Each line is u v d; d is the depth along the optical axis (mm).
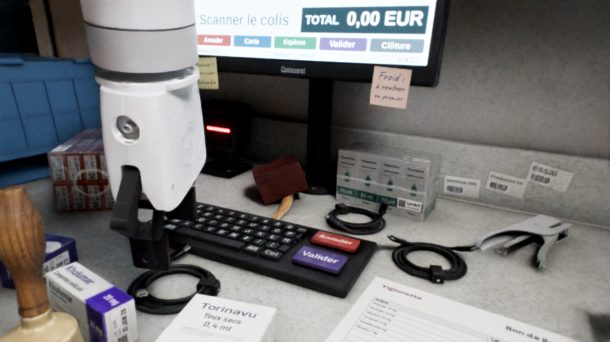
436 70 523
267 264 462
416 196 612
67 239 466
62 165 592
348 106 784
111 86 289
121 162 303
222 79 910
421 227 598
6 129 655
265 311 352
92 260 485
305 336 369
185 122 330
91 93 774
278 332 373
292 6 596
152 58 280
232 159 828
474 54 659
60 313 306
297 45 602
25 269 266
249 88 882
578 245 559
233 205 658
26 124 679
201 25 678
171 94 302
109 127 293
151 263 355
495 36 639
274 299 420
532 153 633
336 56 576
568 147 630
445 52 679
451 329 383
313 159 725
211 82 686
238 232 533
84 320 350
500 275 478
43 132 702
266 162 879
